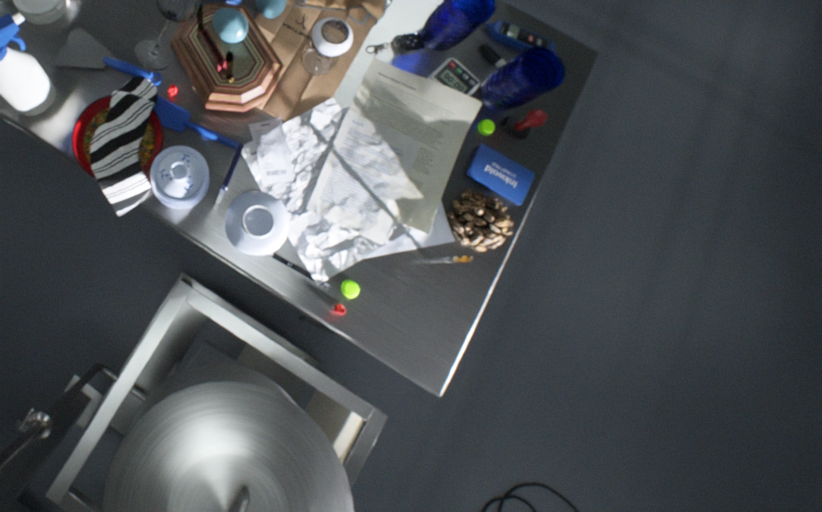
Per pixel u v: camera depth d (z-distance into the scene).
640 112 1.837
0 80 0.797
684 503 1.509
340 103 0.950
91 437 0.933
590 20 1.936
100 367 1.452
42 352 1.677
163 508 0.687
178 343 1.525
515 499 1.530
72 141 0.887
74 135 0.893
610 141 1.812
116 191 0.874
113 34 0.997
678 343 1.631
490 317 1.670
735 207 1.739
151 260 1.745
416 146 0.924
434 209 0.892
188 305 1.552
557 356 1.633
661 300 1.667
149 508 0.690
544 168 0.910
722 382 1.595
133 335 1.684
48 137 0.947
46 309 1.712
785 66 1.871
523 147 0.921
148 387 1.495
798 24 1.916
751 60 1.880
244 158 0.928
